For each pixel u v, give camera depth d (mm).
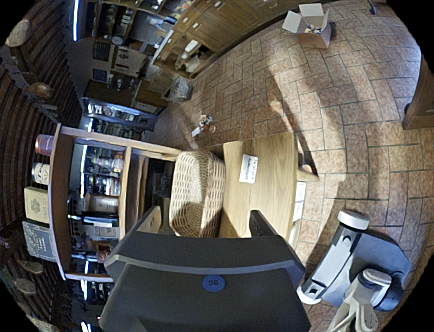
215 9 1055
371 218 448
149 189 2453
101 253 549
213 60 2056
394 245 202
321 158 793
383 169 432
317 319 418
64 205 553
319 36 625
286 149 349
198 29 1390
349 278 350
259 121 1258
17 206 839
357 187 568
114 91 3292
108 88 3172
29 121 1180
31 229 309
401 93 253
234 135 1491
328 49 692
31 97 891
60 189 497
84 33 1113
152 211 125
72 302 1740
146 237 71
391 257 188
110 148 787
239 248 68
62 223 489
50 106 1312
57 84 1841
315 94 840
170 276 51
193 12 1104
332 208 679
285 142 353
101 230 636
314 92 846
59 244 389
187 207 676
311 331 376
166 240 71
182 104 2775
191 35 1497
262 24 1174
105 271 4599
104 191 5554
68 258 463
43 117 1714
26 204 322
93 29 1137
